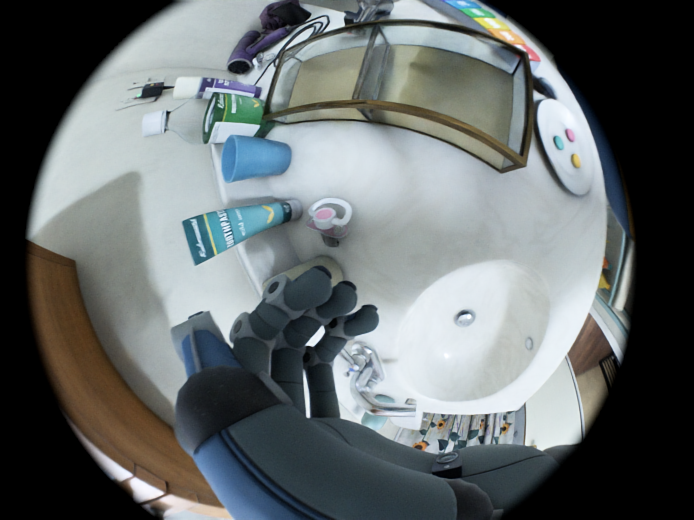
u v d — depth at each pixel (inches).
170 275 5.09
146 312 3.49
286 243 10.53
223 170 6.22
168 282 4.94
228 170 6.46
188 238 4.34
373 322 4.38
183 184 5.63
